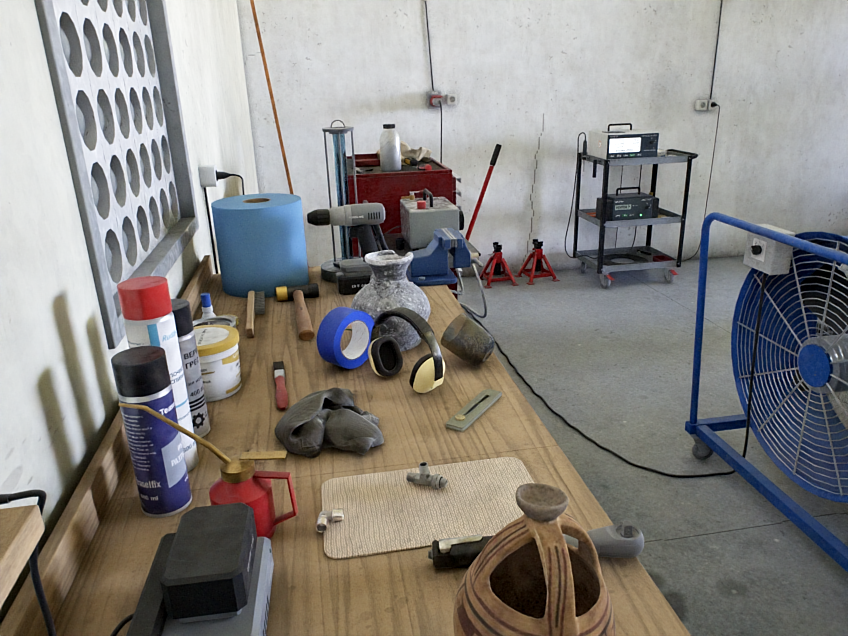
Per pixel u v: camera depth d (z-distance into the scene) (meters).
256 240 1.720
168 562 0.644
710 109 4.723
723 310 4.062
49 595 0.714
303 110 4.289
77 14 1.170
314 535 0.847
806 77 4.822
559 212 4.838
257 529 0.818
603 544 0.770
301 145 4.360
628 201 4.419
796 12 4.646
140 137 1.535
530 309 4.176
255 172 4.292
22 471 0.750
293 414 1.056
